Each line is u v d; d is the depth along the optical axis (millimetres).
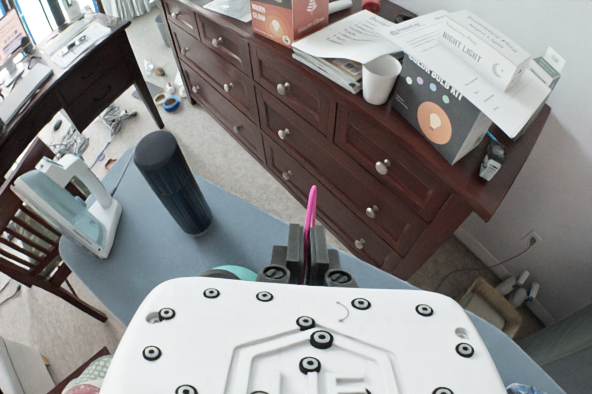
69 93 1110
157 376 56
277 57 774
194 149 1716
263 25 768
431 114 575
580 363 571
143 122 1829
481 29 435
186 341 68
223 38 1038
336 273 133
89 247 549
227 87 1216
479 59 446
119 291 575
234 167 1655
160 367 59
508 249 1213
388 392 58
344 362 68
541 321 1212
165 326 72
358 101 674
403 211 851
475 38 427
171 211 540
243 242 637
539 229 1006
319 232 159
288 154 1210
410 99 605
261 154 1450
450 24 452
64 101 1103
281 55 761
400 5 933
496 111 417
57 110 1089
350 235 1256
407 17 817
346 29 750
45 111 1030
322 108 849
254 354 67
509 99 433
